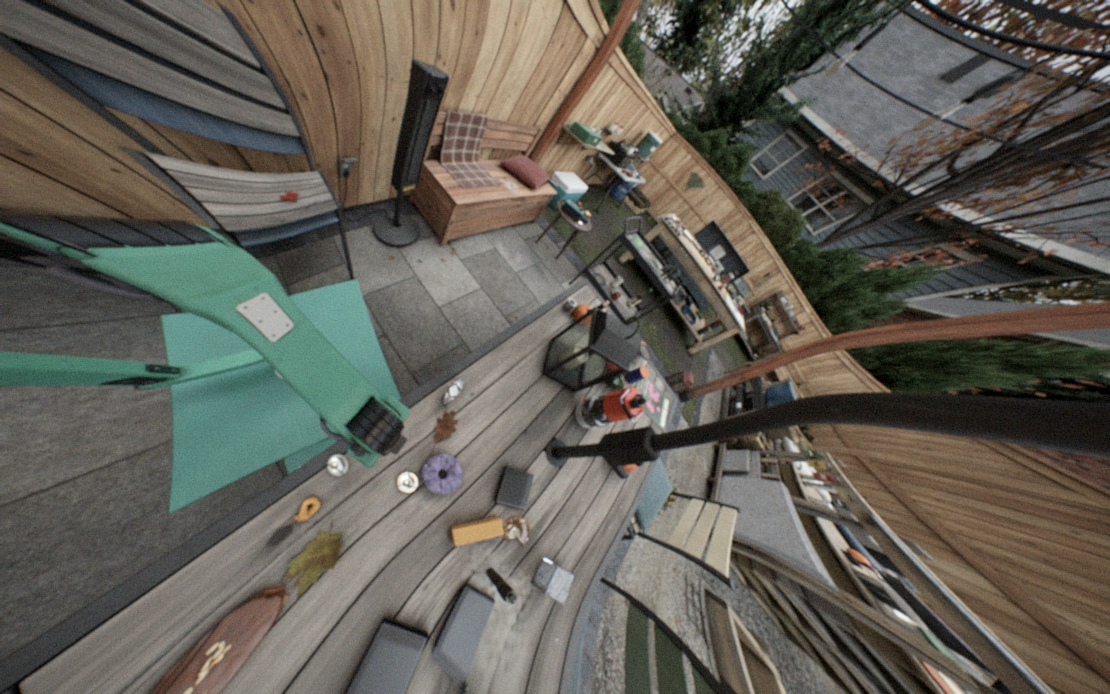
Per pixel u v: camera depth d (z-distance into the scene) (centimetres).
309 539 36.9
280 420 52.7
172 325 50.6
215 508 68.7
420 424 60.9
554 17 117.3
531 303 206.5
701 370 320.9
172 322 50.8
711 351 373.9
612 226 382.8
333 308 75.8
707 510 102.8
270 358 19.4
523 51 125.3
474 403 71.5
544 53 134.3
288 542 35.7
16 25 59.1
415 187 141.7
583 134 221.1
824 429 401.9
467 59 111.5
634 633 65.6
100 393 71.3
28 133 73.4
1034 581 262.2
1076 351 357.7
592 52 153.2
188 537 65.9
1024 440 18.4
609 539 69.1
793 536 143.2
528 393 82.4
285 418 53.6
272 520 35.9
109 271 18.0
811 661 178.0
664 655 60.9
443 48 99.8
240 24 67.5
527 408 79.5
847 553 151.3
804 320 407.1
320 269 126.9
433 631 39.3
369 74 90.9
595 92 202.8
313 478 41.3
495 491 61.8
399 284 152.9
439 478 54.9
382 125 117.1
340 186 131.8
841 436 378.2
